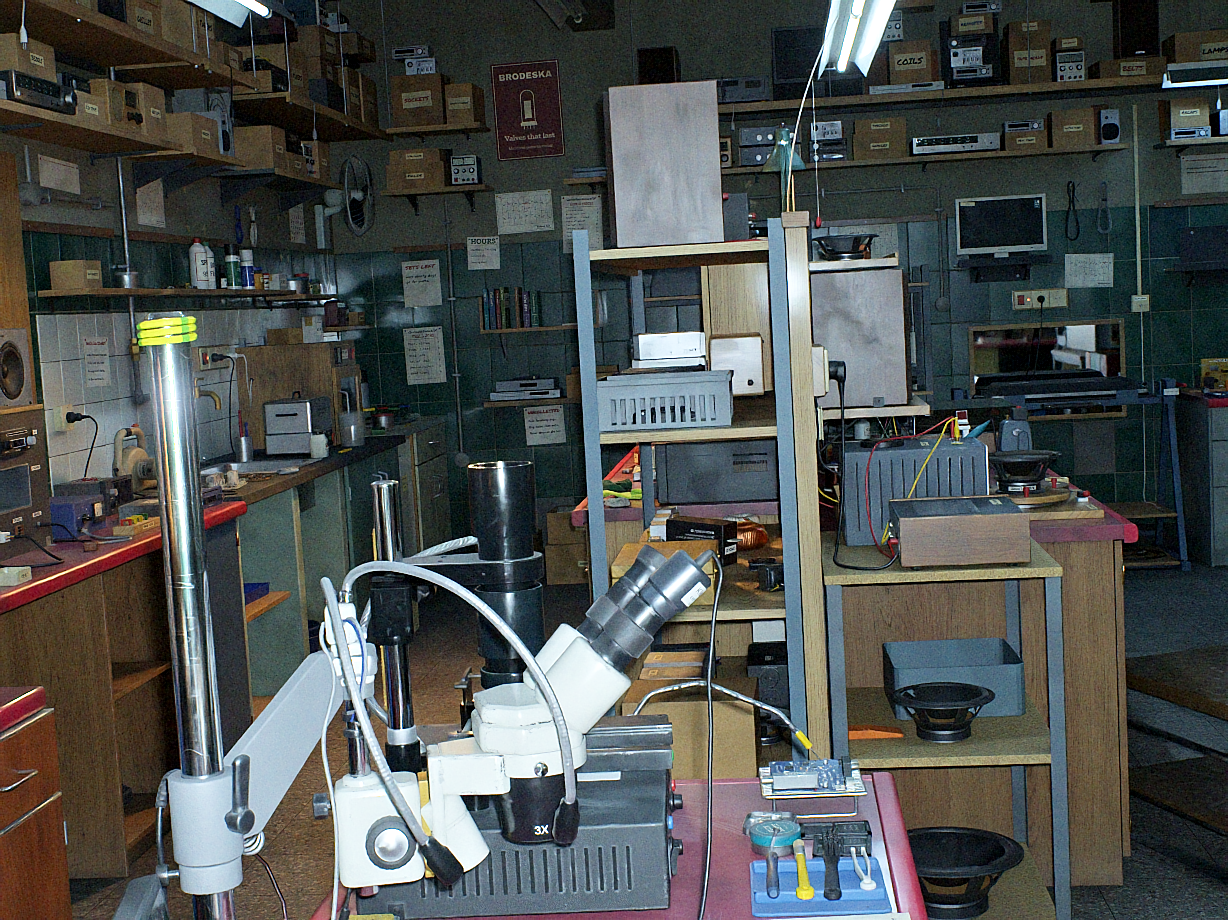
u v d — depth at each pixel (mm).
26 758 2730
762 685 3609
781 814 1871
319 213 8395
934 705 3203
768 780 1897
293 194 7789
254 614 5508
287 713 1353
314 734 1380
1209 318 8344
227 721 4988
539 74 8551
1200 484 7967
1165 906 3663
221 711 4940
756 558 3658
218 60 6103
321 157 7607
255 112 7259
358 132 8268
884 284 3732
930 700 3339
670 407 3347
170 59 5700
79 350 5514
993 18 8298
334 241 8746
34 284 5211
